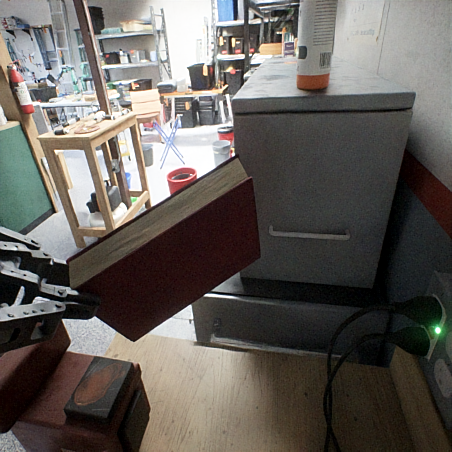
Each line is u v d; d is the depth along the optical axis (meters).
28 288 0.222
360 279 0.589
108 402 0.350
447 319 0.314
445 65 0.410
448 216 0.386
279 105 0.469
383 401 0.475
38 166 3.043
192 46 6.274
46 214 3.182
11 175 2.762
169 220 0.280
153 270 0.298
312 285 0.617
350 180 0.501
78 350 1.757
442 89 0.414
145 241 0.275
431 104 0.442
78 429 0.344
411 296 0.484
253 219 0.330
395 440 0.431
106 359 0.399
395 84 0.483
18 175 2.833
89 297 0.268
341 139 0.473
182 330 1.824
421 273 0.453
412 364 0.432
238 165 0.297
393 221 0.572
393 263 0.565
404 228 0.520
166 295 0.342
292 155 0.502
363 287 0.596
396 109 0.449
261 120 0.486
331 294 0.592
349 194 0.512
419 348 0.348
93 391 0.362
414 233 0.481
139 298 0.318
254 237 0.357
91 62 2.442
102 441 0.339
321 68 0.474
